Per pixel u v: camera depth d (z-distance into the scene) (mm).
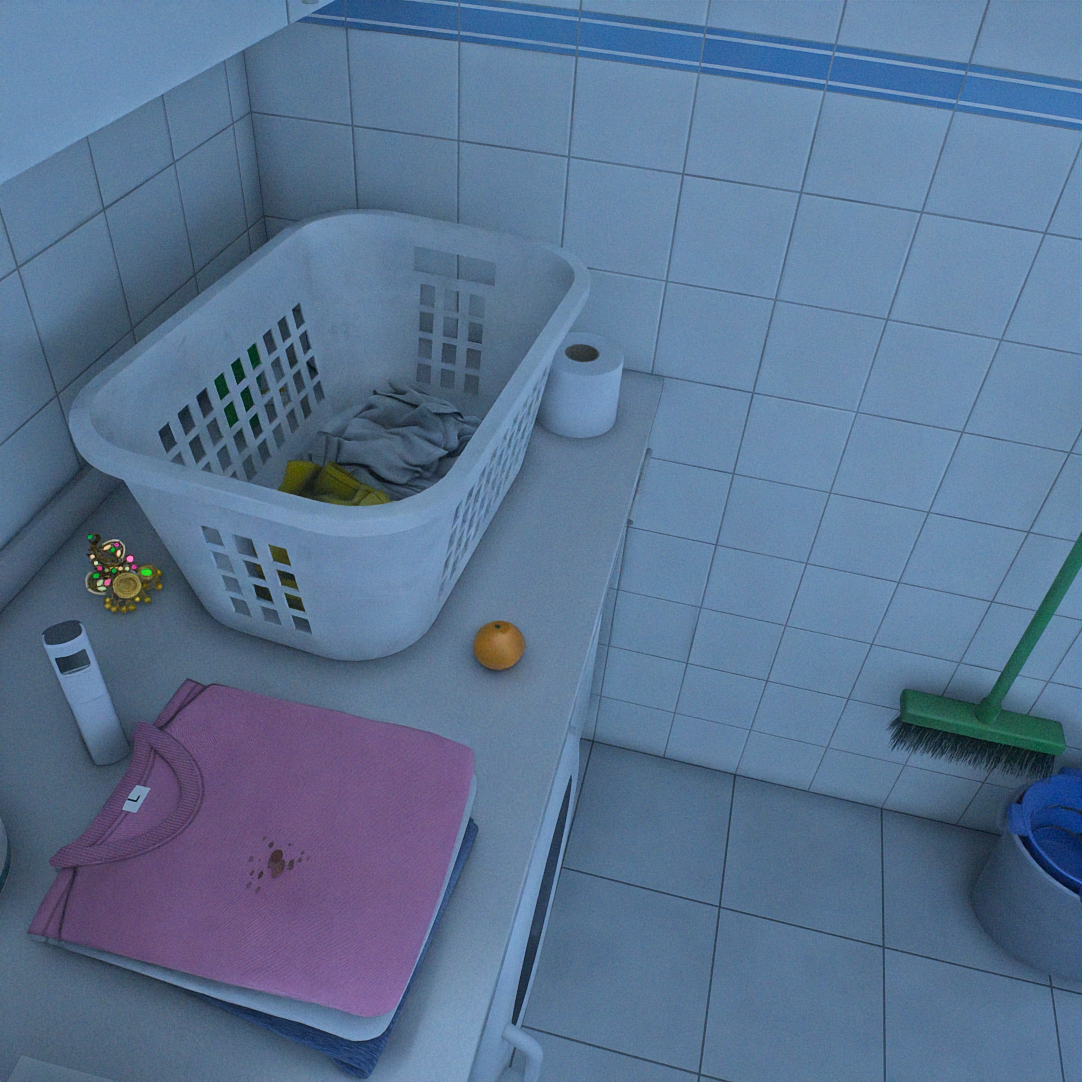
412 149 1279
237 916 696
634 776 1948
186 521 856
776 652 1714
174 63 575
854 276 1243
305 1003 668
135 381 912
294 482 1066
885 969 1671
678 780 1946
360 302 1236
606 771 1953
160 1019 699
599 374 1219
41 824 811
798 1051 1558
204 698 845
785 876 1798
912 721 1600
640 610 1729
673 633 1746
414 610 933
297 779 791
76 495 1075
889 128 1118
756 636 1700
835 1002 1623
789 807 1912
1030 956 1666
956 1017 1612
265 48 1237
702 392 1411
